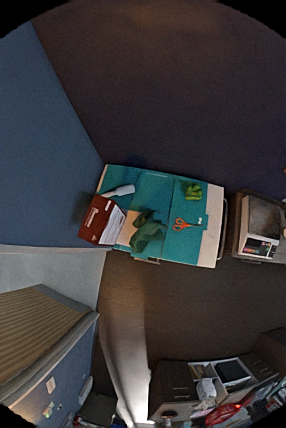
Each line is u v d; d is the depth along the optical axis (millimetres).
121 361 1406
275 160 452
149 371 1345
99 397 1090
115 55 219
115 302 1600
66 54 181
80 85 339
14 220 350
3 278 1700
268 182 635
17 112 221
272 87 158
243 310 1460
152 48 188
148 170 896
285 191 621
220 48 127
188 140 579
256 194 792
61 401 351
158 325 1515
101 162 938
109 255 1712
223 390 586
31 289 1356
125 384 1279
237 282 1553
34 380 260
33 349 512
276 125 285
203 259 793
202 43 132
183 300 1564
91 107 463
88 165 778
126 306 1585
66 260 1723
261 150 448
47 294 1444
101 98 413
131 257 1696
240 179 736
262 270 1547
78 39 130
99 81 328
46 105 317
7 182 291
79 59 217
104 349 1458
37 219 470
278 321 1309
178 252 796
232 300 1510
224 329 1428
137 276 1651
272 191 697
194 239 804
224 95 291
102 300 1610
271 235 686
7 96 151
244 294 1509
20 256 1763
